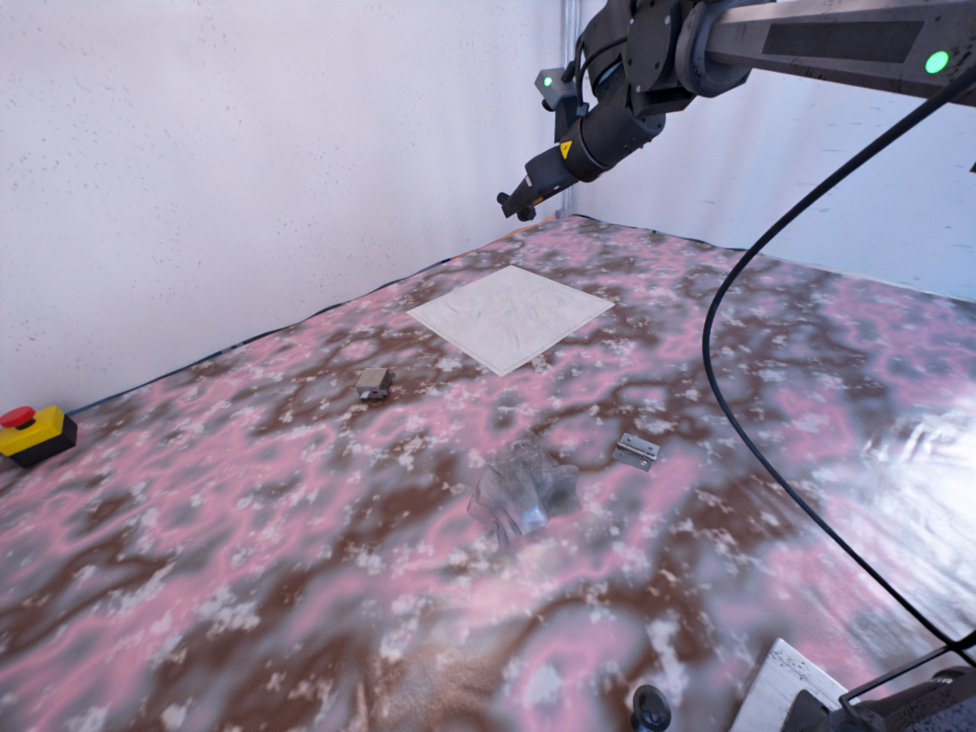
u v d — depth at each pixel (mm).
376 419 634
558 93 373
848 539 416
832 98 759
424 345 793
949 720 169
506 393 653
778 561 405
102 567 474
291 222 839
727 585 392
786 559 406
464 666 360
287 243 849
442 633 383
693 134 970
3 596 456
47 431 620
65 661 395
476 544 451
